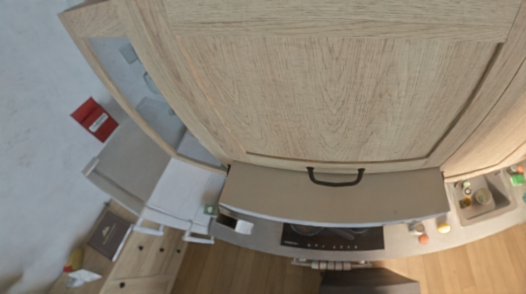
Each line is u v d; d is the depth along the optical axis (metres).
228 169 0.442
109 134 0.736
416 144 0.330
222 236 0.624
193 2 0.173
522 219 0.542
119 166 0.448
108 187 0.359
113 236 0.429
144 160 0.517
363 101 0.255
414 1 0.165
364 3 0.170
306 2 0.172
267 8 0.176
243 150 0.373
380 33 0.186
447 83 0.233
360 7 0.172
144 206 0.363
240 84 0.250
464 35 0.181
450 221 0.683
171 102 0.291
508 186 0.748
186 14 0.182
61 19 0.191
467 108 0.254
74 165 0.456
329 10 0.175
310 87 0.244
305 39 0.203
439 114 0.273
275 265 0.923
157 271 0.524
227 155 0.406
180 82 0.251
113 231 0.450
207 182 0.771
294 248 0.633
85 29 0.203
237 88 0.256
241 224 0.611
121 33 0.203
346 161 0.376
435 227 0.675
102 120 0.703
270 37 0.204
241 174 0.391
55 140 0.391
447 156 0.361
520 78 0.216
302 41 0.205
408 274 0.826
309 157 0.372
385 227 0.728
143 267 0.458
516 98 0.245
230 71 0.237
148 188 0.423
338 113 0.272
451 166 0.408
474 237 0.562
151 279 0.459
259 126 0.310
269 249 0.613
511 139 0.363
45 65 0.396
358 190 0.371
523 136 0.363
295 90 0.249
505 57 0.195
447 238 0.603
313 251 0.625
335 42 0.204
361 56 0.212
